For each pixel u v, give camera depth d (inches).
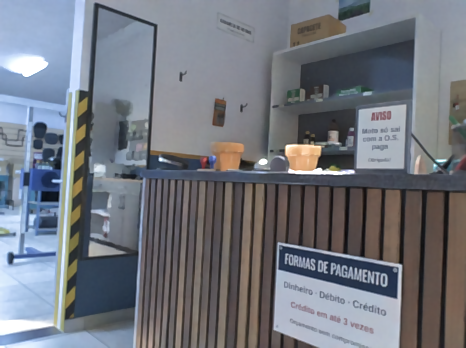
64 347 81.16
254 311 42.10
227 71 121.25
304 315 37.33
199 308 48.87
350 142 109.47
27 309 102.78
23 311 101.13
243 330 43.08
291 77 131.69
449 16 101.78
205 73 115.45
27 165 155.89
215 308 46.59
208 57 116.15
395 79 110.73
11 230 242.89
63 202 92.95
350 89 107.89
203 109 115.07
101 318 94.39
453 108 99.12
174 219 54.03
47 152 458.22
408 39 108.06
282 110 128.41
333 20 116.34
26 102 448.76
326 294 35.76
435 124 100.86
